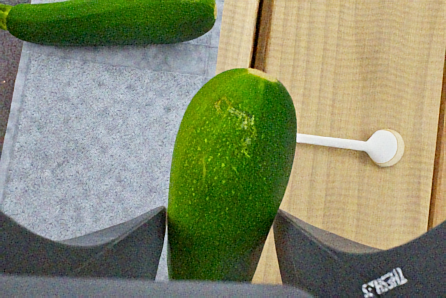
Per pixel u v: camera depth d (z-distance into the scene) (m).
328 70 0.300
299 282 0.102
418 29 0.305
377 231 0.292
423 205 0.295
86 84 0.290
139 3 0.244
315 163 0.295
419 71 0.302
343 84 0.300
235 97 0.103
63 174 0.285
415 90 0.301
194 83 0.292
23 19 0.255
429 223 0.301
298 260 0.103
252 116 0.102
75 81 0.290
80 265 0.064
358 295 0.062
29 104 0.288
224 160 0.105
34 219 0.282
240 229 0.116
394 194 0.295
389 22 0.304
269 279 0.287
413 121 0.299
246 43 0.300
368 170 0.295
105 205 0.284
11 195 0.282
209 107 0.106
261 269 0.288
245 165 0.104
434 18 0.306
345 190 0.294
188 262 0.127
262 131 0.103
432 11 0.306
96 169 0.286
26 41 0.291
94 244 0.073
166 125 0.289
